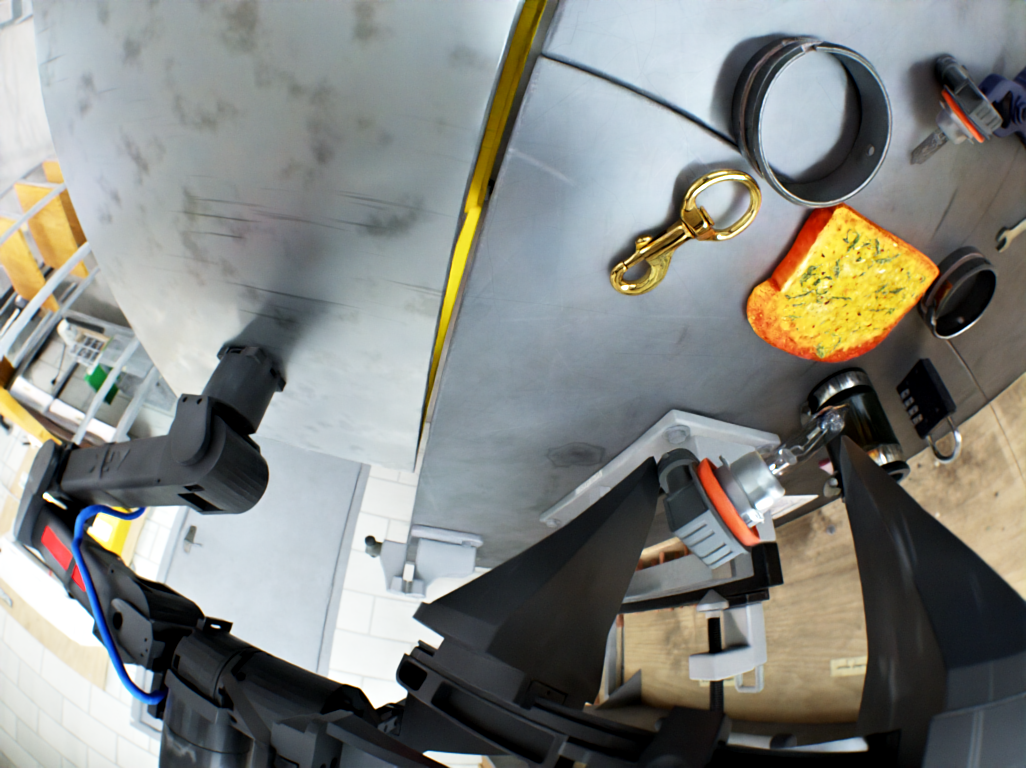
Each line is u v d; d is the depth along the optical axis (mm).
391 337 256
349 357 277
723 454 278
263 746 69
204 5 74
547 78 111
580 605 81
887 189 112
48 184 559
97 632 108
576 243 171
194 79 104
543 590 73
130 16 60
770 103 102
